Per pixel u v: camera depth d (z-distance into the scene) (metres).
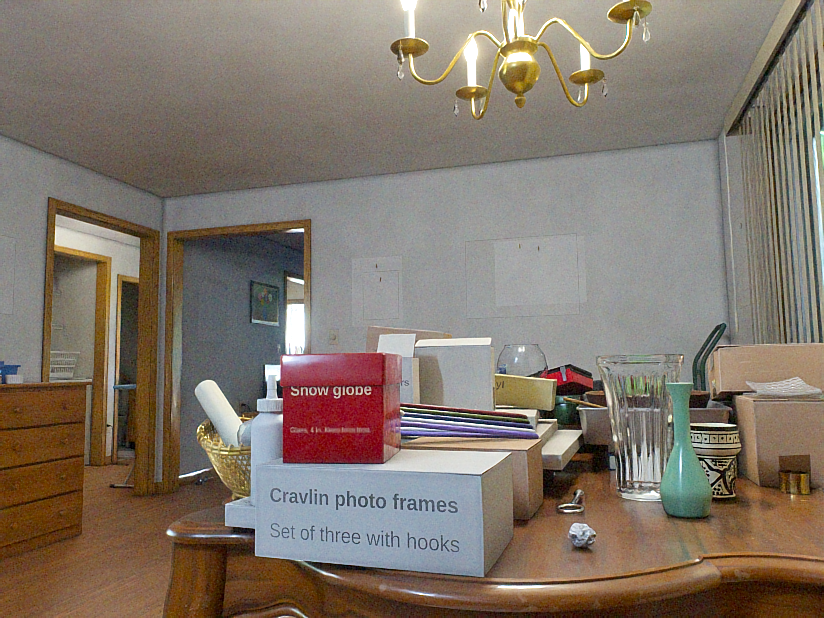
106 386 6.804
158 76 3.164
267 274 7.011
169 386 5.162
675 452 0.903
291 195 5.013
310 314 4.862
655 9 2.639
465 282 4.556
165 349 5.197
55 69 3.075
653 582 0.645
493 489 0.698
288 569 0.857
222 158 4.388
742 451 1.220
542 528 0.835
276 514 0.724
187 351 5.582
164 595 2.759
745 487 1.093
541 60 3.061
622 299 4.244
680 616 0.692
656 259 4.205
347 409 0.738
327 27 2.738
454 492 0.658
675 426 0.910
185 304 5.583
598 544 0.756
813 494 1.025
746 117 2.949
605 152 4.358
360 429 0.734
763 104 3.041
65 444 3.731
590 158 4.383
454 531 0.655
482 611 0.662
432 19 2.688
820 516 0.877
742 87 2.804
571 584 0.633
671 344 4.134
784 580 0.689
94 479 5.852
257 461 0.858
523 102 1.459
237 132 3.918
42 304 4.136
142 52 2.926
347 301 4.801
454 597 0.626
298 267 7.757
